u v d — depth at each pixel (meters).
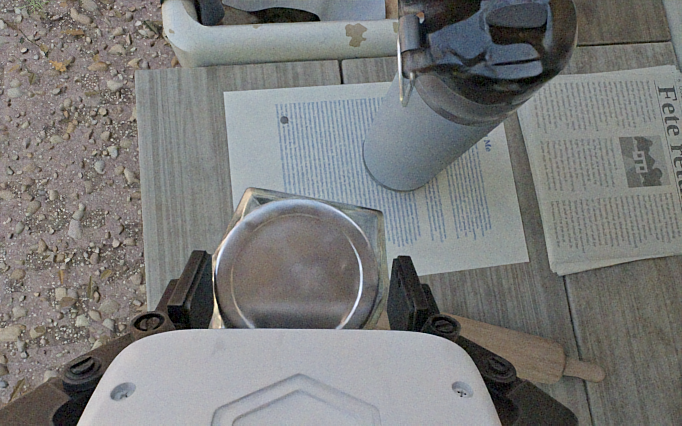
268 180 0.459
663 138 0.523
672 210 0.509
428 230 0.473
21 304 1.193
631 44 0.549
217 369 0.114
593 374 0.440
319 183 0.466
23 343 1.169
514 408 0.141
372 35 0.478
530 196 0.496
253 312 0.180
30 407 0.126
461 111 0.264
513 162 0.500
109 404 0.104
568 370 0.438
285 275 0.183
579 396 0.465
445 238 0.474
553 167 0.498
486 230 0.481
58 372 1.176
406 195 0.476
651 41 0.556
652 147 0.519
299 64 0.486
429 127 0.299
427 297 0.184
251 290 0.181
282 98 0.476
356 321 0.181
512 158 0.501
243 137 0.464
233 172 0.456
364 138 0.481
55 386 0.133
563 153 0.502
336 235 0.186
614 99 0.524
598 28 0.546
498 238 0.482
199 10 0.514
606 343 0.478
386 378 0.116
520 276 0.478
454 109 0.265
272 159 0.464
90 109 1.303
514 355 0.421
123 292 1.231
